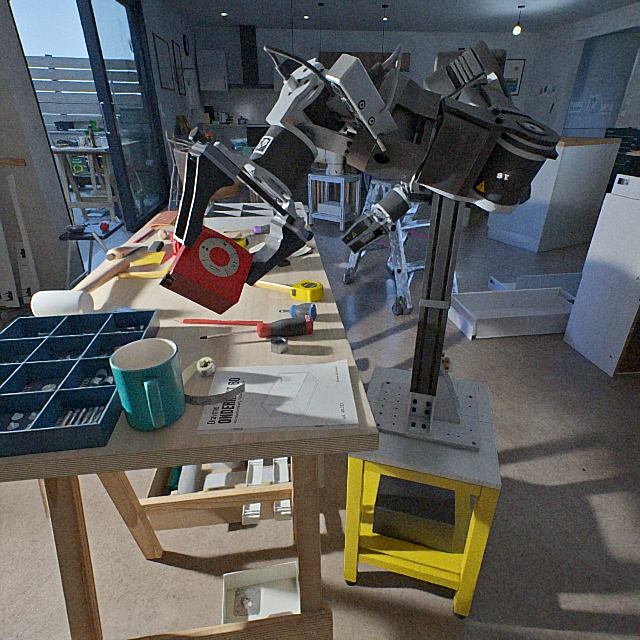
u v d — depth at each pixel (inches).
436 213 31.50
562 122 330.20
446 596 43.43
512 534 49.77
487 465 34.94
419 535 41.45
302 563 31.58
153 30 207.83
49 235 106.18
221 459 20.51
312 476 30.09
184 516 49.42
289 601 42.79
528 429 66.08
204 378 25.19
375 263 138.45
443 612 42.08
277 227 18.21
